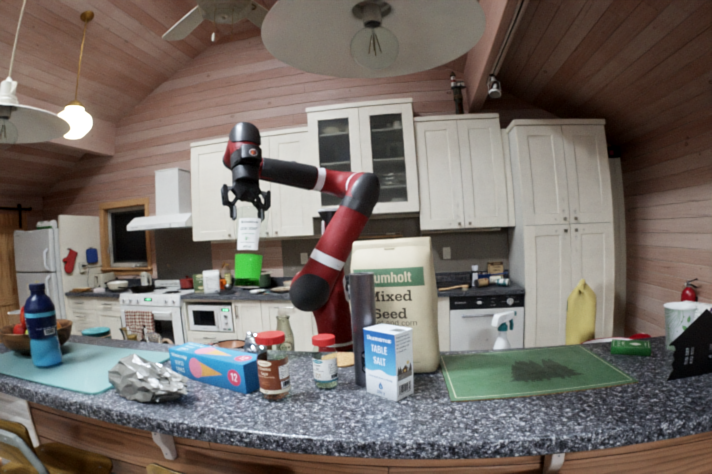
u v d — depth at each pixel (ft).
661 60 5.782
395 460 2.595
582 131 8.981
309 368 2.764
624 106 8.177
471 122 10.333
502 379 2.263
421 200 10.667
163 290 12.220
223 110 12.831
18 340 2.590
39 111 2.926
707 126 6.218
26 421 7.347
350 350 4.452
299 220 11.314
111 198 13.830
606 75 7.399
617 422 1.532
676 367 1.845
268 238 12.635
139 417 1.908
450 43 2.431
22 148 11.236
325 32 2.383
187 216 11.800
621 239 10.535
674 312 2.293
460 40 2.361
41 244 11.705
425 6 2.066
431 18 2.203
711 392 1.581
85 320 12.002
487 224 10.379
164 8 9.909
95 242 13.747
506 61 9.281
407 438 1.676
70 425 3.176
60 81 9.897
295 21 2.125
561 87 9.089
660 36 5.203
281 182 4.115
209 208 11.816
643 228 9.429
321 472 2.700
